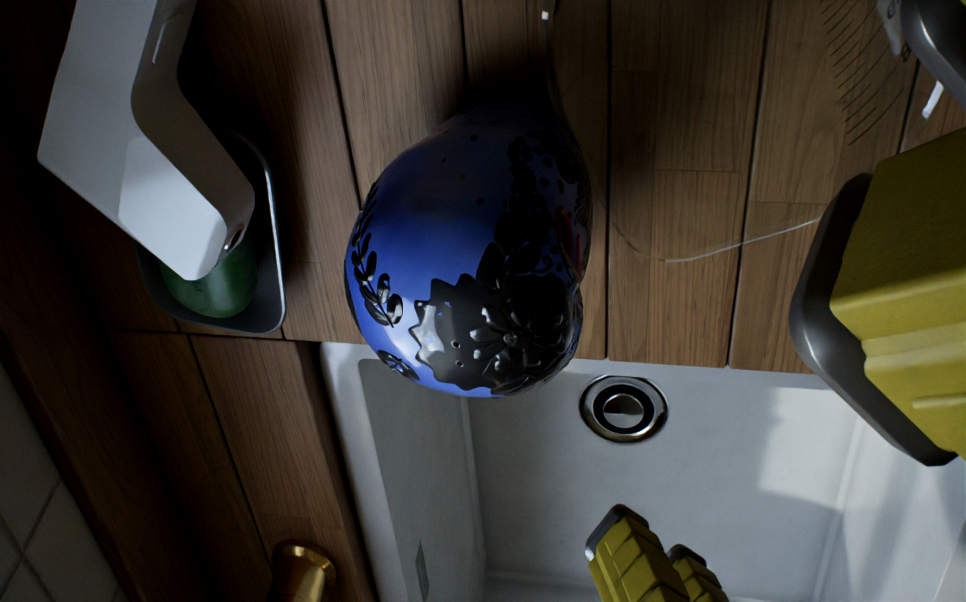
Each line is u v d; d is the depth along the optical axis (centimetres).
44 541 56.8
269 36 45.0
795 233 46.6
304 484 66.7
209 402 63.0
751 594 106.2
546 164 40.0
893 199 7.2
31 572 55.7
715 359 52.6
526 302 37.9
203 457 66.9
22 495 54.6
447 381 40.7
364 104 46.4
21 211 51.7
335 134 47.8
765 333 50.8
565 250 40.5
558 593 110.2
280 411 62.2
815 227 46.2
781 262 47.8
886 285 6.7
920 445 7.8
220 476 67.9
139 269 52.8
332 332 56.7
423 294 38.3
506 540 108.1
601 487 99.4
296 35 44.7
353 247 40.8
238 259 49.4
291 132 48.2
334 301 55.1
